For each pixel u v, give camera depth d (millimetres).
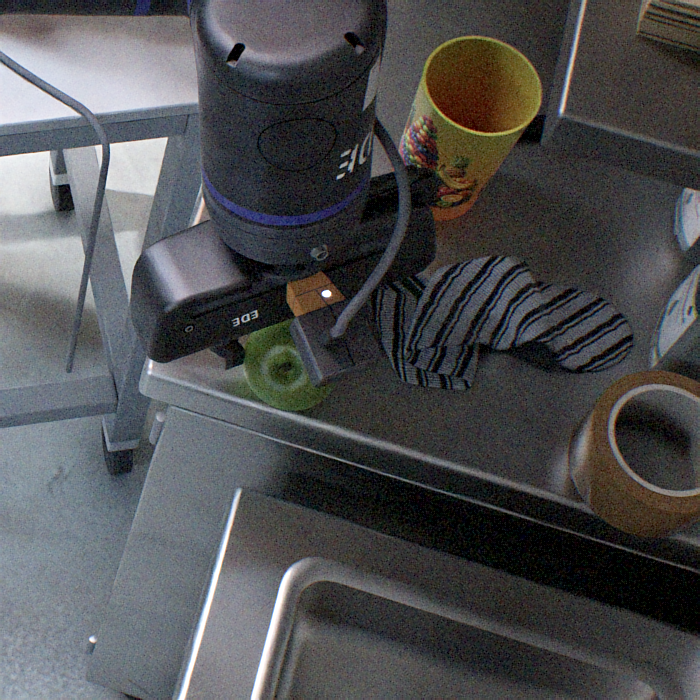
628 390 1163
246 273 1075
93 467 2142
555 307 1241
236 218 1023
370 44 924
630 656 1123
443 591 1206
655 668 1120
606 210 1284
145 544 1478
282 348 1147
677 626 1203
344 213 1017
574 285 1254
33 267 2268
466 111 1259
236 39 927
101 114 1424
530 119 1166
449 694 1171
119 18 1468
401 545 1220
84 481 2133
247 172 983
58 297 2249
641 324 1242
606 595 1277
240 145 969
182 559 1480
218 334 1122
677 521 1139
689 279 1197
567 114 837
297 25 928
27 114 1419
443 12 1362
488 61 1211
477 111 1253
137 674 1791
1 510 2111
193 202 1578
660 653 1193
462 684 1175
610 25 862
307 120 939
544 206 1284
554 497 1179
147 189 2330
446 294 1228
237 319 1116
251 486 1310
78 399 1954
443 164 1204
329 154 966
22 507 2114
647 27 853
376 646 1182
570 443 1192
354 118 955
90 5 1035
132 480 2137
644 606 1272
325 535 1221
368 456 1207
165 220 1600
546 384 1216
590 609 1205
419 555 1217
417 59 1340
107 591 2070
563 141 852
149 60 1450
